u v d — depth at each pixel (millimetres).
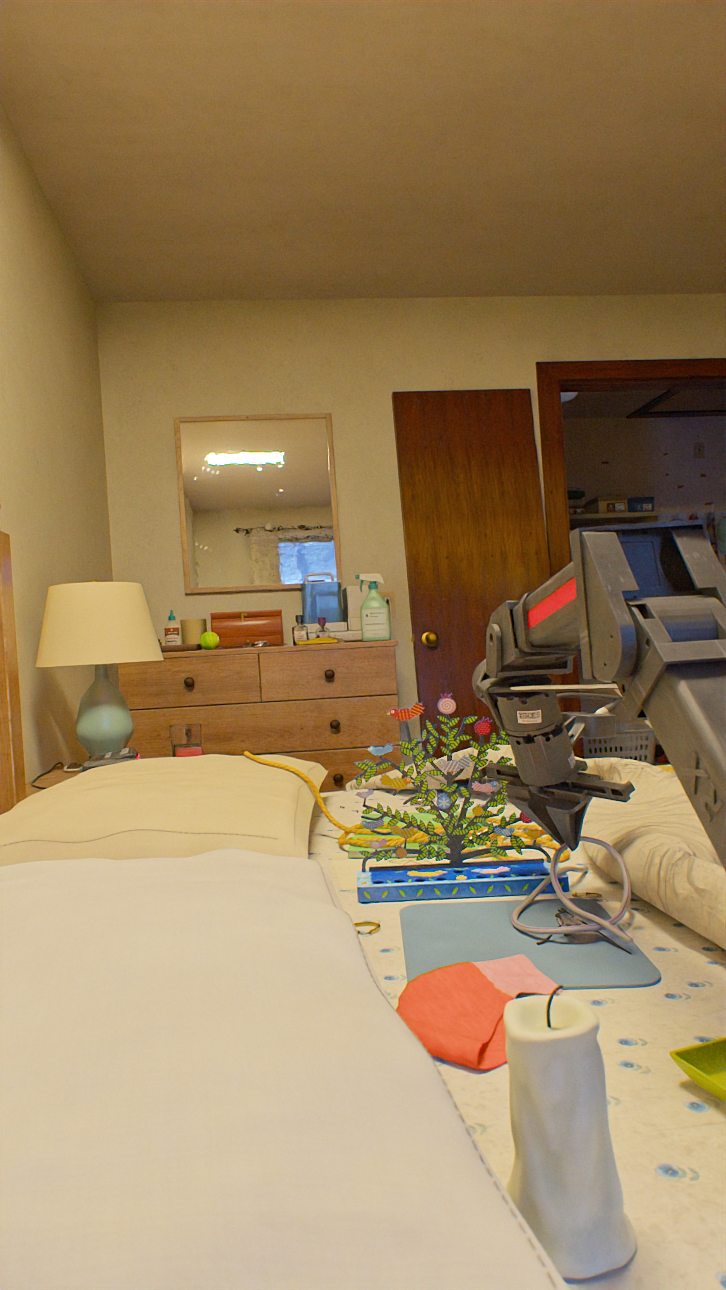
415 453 3213
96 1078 332
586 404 4944
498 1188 299
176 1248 255
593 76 2027
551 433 3314
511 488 3228
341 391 3252
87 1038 360
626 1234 366
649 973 656
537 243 2879
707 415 5296
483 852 927
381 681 2757
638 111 2174
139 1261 251
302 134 2197
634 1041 555
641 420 5298
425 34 1857
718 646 482
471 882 877
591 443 5267
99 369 3166
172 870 630
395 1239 267
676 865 723
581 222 2748
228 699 2711
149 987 407
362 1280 254
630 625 500
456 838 926
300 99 2056
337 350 3251
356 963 498
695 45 1937
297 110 2098
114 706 1870
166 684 2693
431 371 3286
